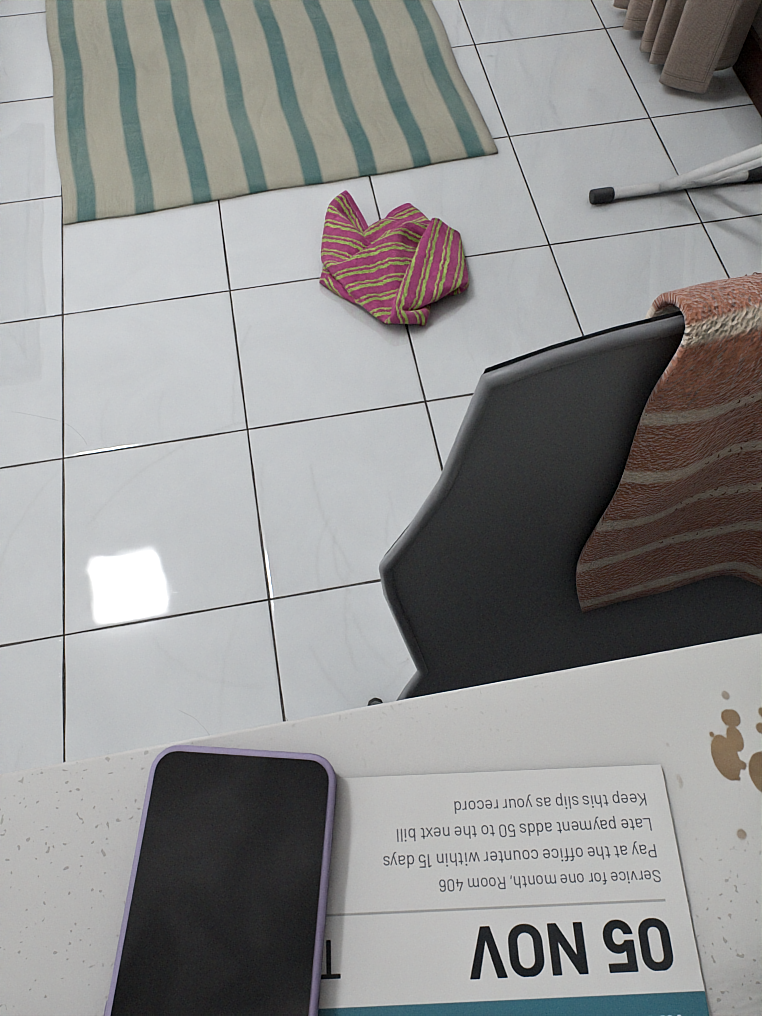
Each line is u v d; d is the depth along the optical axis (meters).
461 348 1.334
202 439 1.258
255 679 1.085
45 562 1.165
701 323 0.339
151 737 1.051
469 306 1.375
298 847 0.291
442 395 1.292
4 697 1.076
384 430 1.263
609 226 1.457
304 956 0.276
